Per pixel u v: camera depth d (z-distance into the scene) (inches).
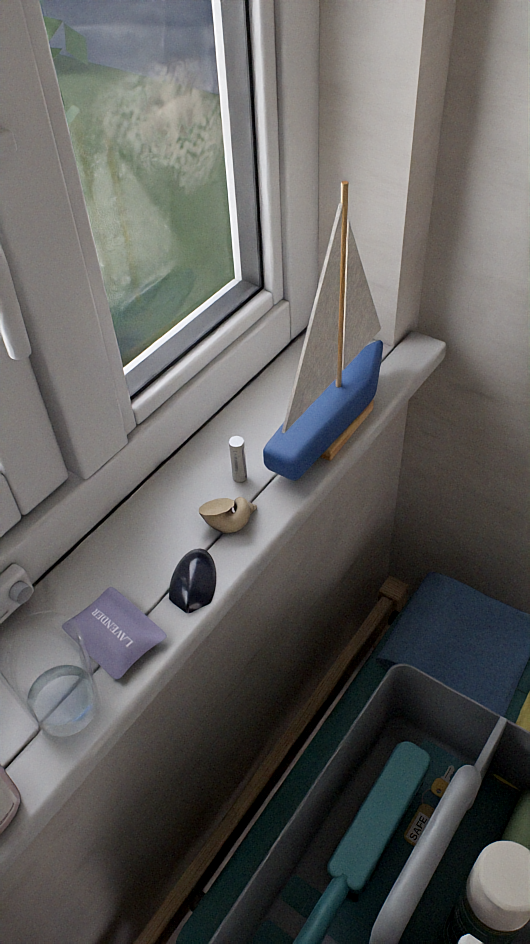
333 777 31.98
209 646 32.16
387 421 32.89
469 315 34.81
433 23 26.24
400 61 26.94
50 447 25.84
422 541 47.18
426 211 32.27
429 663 37.97
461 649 38.45
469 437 39.48
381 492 43.10
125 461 28.84
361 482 39.59
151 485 30.27
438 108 29.23
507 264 32.10
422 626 38.81
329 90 29.24
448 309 35.28
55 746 23.37
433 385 38.71
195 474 30.56
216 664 33.58
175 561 27.77
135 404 28.87
